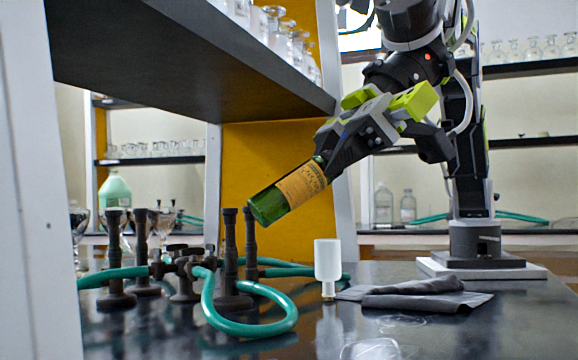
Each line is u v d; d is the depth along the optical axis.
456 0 0.583
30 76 0.314
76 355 0.330
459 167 0.963
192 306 0.799
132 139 3.447
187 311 0.766
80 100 3.536
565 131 2.754
